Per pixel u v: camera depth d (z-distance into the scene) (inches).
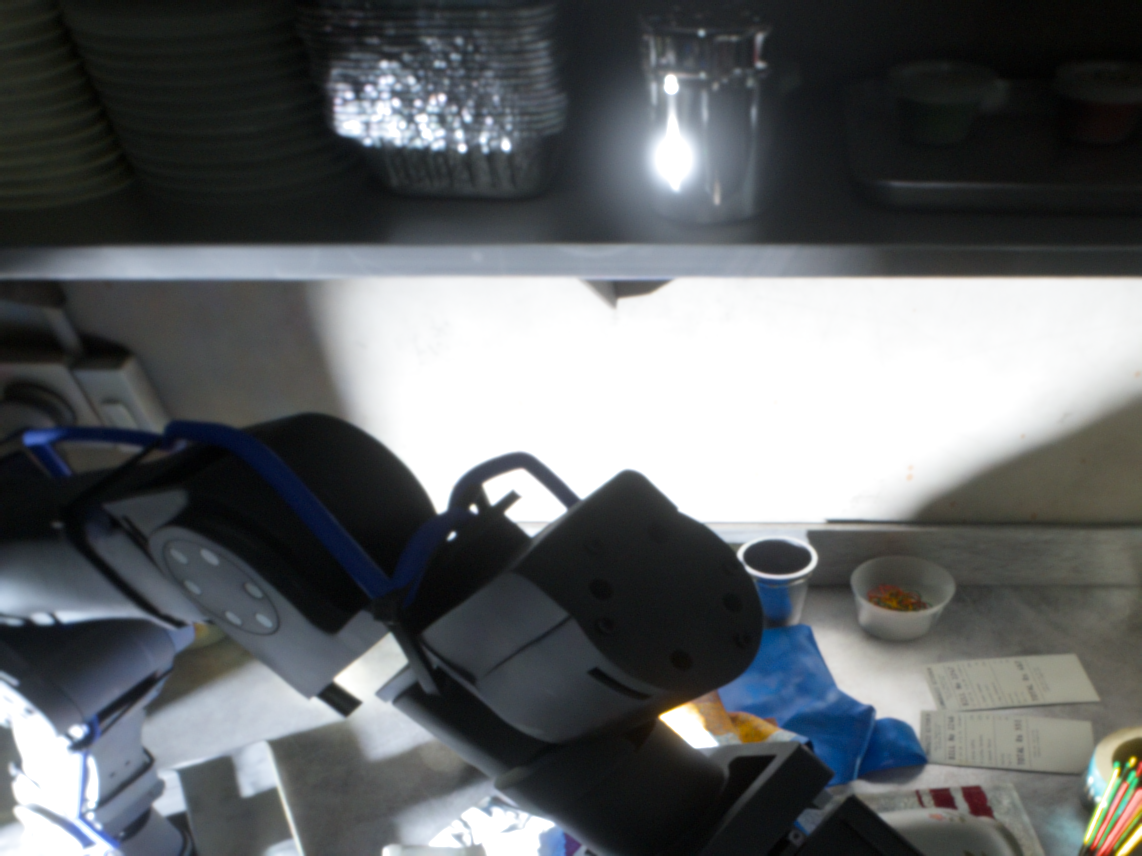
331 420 11.19
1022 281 30.37
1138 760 33.92
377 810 33.11
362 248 20.06
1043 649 38.19
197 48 19.18
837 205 21.23
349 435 11.11
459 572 11.27
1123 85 21.99
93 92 20.92
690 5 18.85
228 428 10.55
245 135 21.30
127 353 32.48
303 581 10.70
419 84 19.07
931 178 22.12
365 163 22.91
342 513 10.79
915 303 30.99
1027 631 38.87
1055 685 36.81
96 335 32.17
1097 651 38.11
